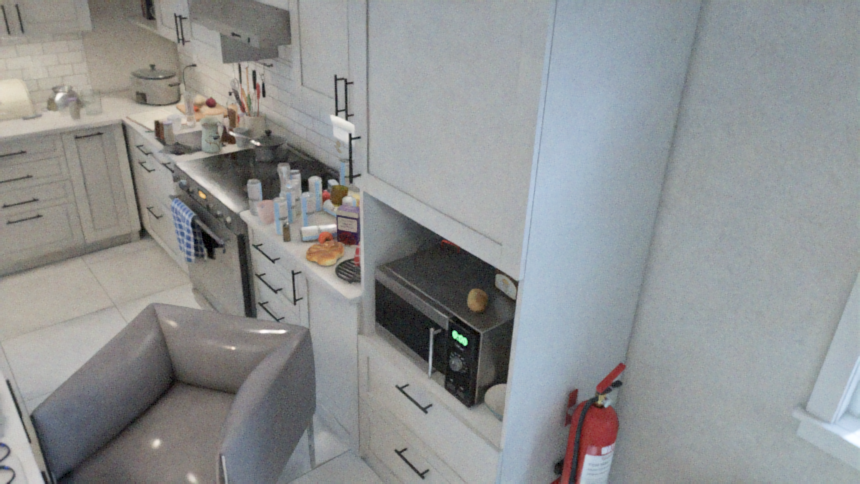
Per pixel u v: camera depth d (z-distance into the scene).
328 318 2.659
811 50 1.573
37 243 4.153
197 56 4.569
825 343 1.736
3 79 4.206
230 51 3.471
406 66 1.827
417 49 1.771
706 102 1.813
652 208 2.000
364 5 1.889
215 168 3.460
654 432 2.278
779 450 1.924
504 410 1.923
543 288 1.778
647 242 2.063
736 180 1.807
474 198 1.753
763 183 1.751
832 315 1.702
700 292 1.989
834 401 1.743
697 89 1.823
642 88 1.719
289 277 2.835
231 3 2.957
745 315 1.894
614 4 1.514
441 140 1.795
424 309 2.159
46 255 4.271
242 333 2.538
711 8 1.733
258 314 3.258
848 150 1.569
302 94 2.890
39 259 4.252
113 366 2.348
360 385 2.578
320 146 3.559
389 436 2.503
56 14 3.989
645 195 1.942
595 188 1.756
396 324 2.342
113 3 4.454
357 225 2.679
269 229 2.859
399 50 1.832
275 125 3.913
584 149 1.656
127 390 2.356
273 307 3.097
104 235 4.399
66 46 4.364
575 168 1.662
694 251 1.967
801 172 1.667
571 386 2.103
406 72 1.835
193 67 4.688
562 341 1.955
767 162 1.727
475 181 1.732
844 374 1.704
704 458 2.142
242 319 2.582
